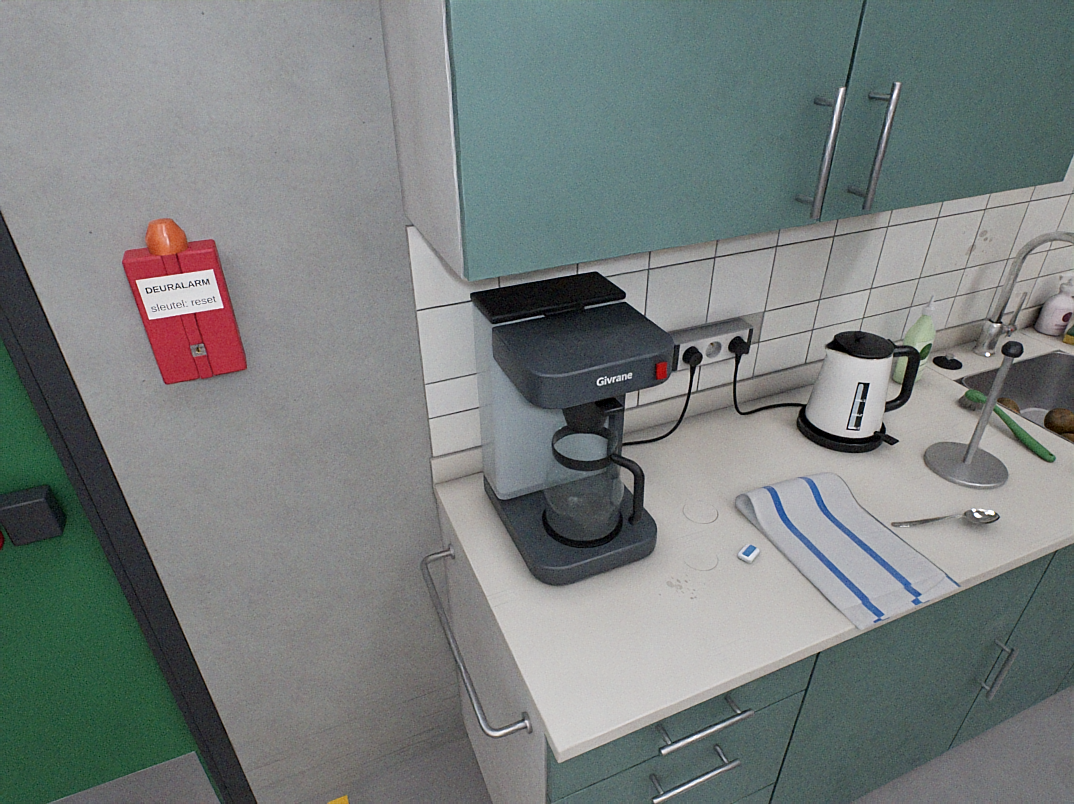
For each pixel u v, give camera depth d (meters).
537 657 1.017
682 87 0.815
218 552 1.266
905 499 1.309
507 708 1.183
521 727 1.036
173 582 1.260
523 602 1.107
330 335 1.144
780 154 0.919
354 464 1.288
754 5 0.800
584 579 1.147
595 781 1.058
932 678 1.413
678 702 0.955
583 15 0.729
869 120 0.950
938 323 1.771
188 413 1.114
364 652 1.547
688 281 1.377
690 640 1.039
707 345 1.428
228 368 1.052
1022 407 1.864
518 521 1.202
